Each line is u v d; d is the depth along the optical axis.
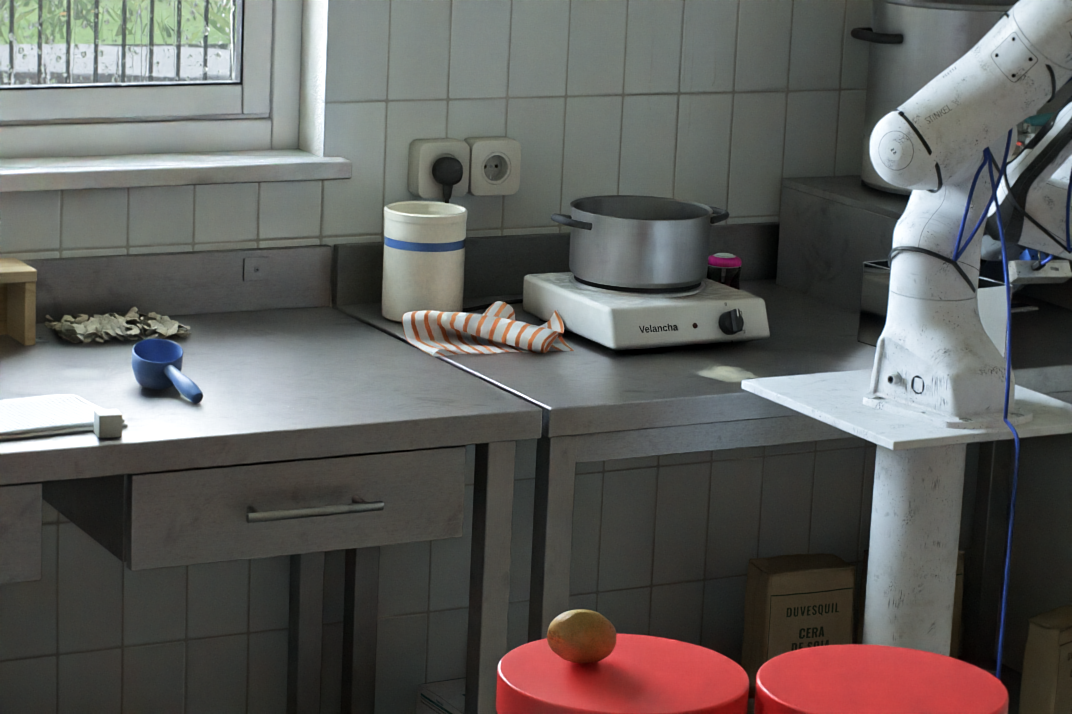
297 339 4.018
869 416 3.574
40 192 4.021
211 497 3.501
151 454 3.438
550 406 3.697
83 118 4.124
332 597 4.379
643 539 4.625
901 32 4.334
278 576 4.327
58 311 4.050
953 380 3.547
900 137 3.500
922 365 3.582
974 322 3.616
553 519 3.762
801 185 4.492
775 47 4.545
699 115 4.505
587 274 4.110
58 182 3.988
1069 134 3.622
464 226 4.155
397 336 4.077
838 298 4.421
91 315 4.074
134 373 3.688
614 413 3.736
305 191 4.213
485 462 3.703
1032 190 3.685
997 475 4.851
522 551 4.522
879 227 4.313
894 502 3.663
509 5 4.306
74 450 3.390
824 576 4.538
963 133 3.506
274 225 4.201
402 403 3.676
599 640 2.287
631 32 4.416
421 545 4.433
